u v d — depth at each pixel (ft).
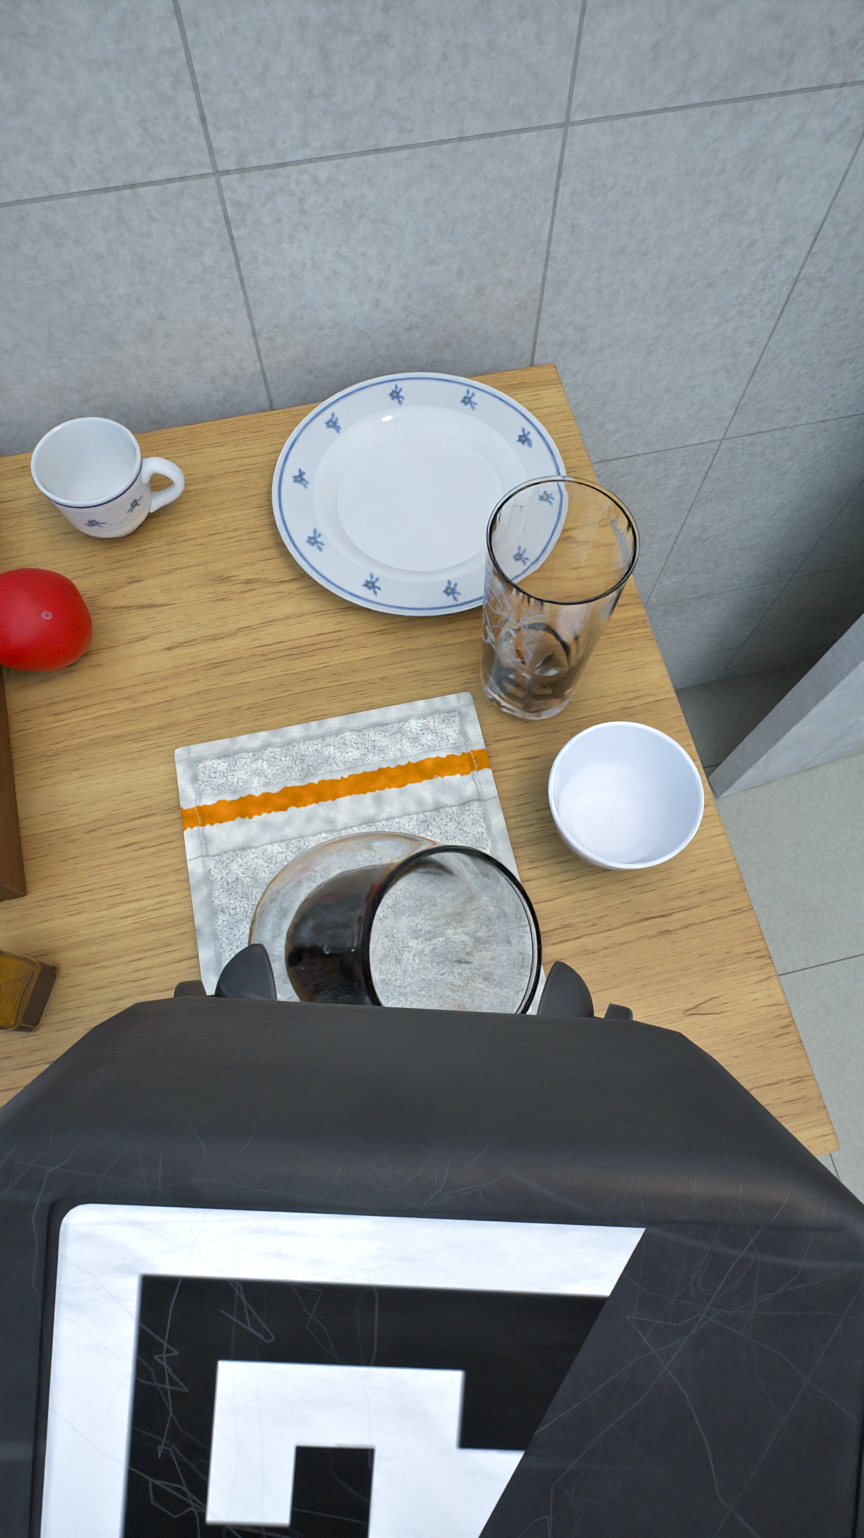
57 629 1.540
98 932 1.528
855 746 4.168
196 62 1.335
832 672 2.985
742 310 2.088
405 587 1.723
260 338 1.838
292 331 1.840
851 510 3.129
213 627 1.745
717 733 4.365
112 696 1.687
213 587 1.777
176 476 1.701
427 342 1.953
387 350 1.948
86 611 1.614
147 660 1.716
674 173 1.703
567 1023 0.205
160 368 1.849
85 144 1.406
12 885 1.487
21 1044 1.460
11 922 1.531
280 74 1.378
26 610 1.508
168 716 1.675
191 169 1.482
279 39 1.332
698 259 1.914
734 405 2.417
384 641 1.741
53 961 1.509
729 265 1.950
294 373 1.947
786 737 3.455
